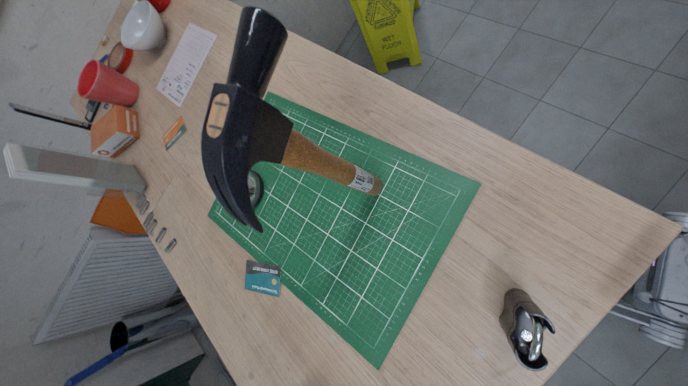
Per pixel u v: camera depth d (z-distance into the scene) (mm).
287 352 402
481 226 319
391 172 374
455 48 1388
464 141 343
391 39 1304
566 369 1007
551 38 1207
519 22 1276
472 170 333
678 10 1037
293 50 498
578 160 1094
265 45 133
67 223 1129
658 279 717
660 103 1015
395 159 375
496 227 312
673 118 993
